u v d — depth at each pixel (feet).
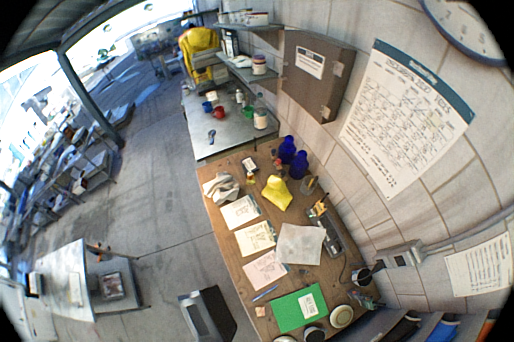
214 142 3.725
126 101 12.328
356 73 1.239
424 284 0.903
